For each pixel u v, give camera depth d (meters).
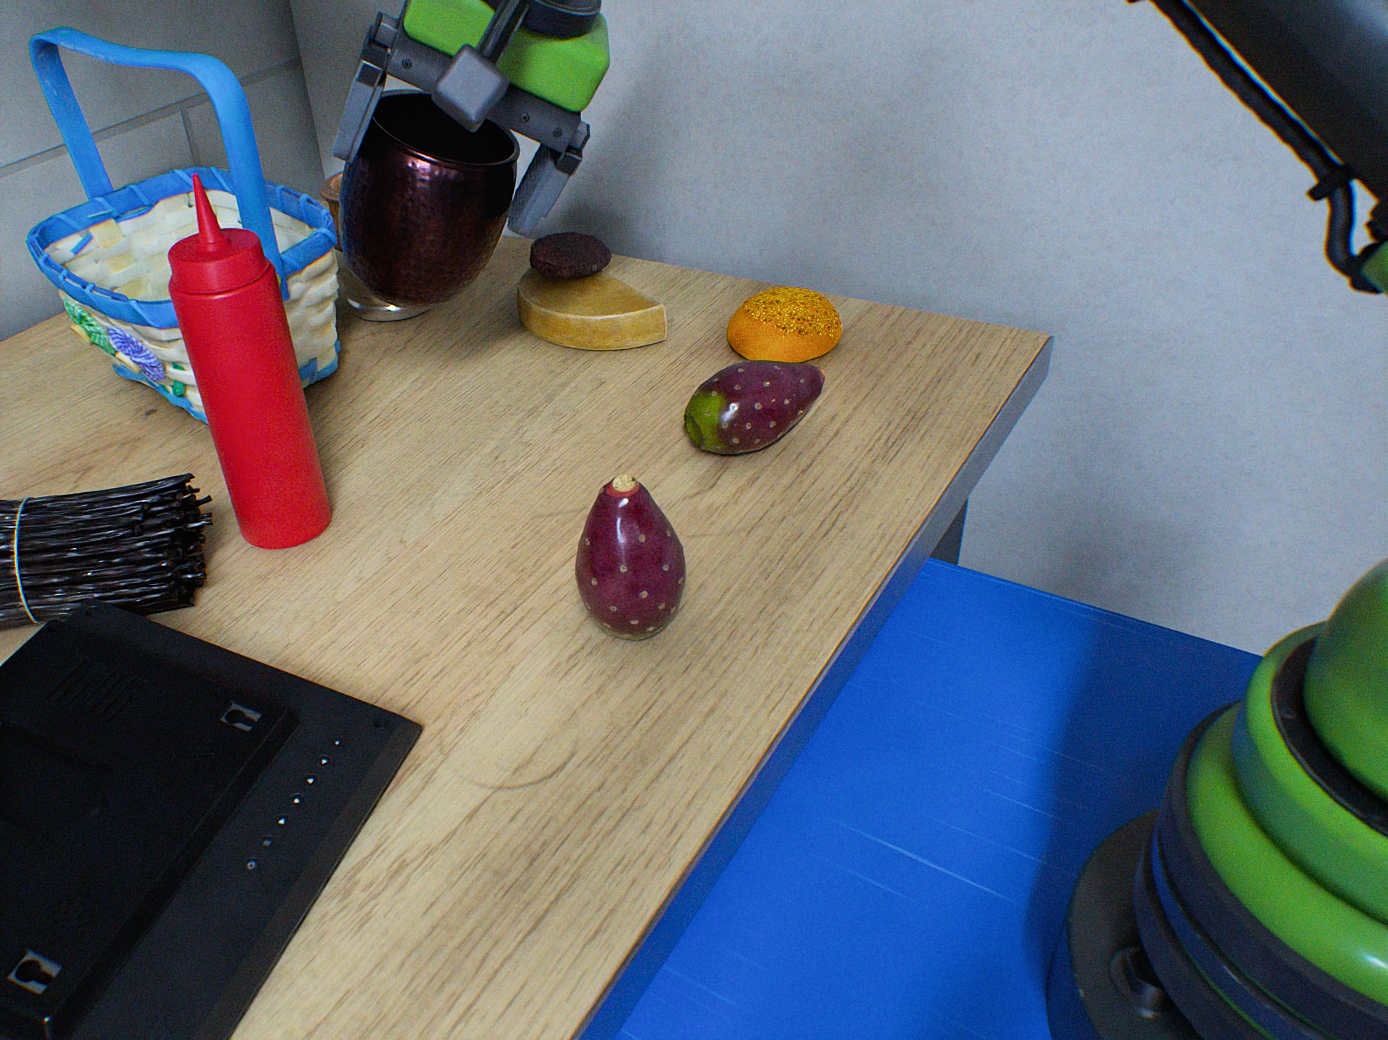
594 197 0.981
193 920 0.417
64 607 0.573
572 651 0.550
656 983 0.471
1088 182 0.748
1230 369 0.758
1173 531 0.840
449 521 0.648
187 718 0.471
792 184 0.869
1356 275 0.295
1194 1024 0.368
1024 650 0.609
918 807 0.532
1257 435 0.770
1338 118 0.279
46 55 0.734
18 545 0.560
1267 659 0.360
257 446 0.599
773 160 0.867
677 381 0.755
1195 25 0.309
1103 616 0.625
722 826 0.461
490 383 0.776
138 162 0.978
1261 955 0.332
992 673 0.598
